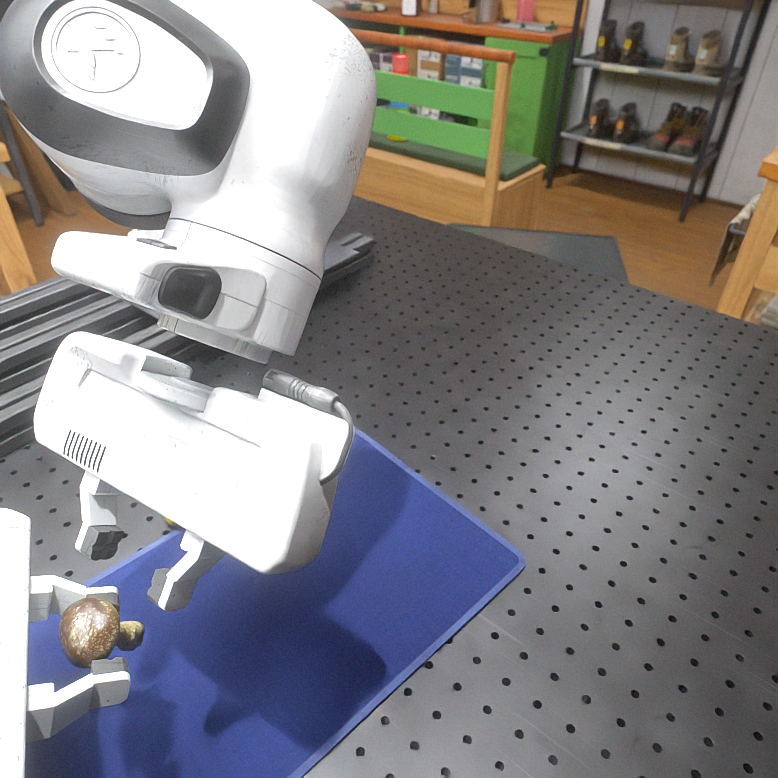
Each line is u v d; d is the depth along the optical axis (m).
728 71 2.895
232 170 0.302
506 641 0.466
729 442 0.647
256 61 0.301
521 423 0.667
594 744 0.408
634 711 0.426
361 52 0.321
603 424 0.667
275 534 0.284
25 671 0.288
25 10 0.270
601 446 0.643
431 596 0.492
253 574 0.506
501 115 2.251
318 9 0.309
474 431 0.655
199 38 0.281
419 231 1.069
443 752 0.403
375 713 0.422
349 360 0.756
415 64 3.931
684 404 0.697
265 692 0.430
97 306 0.772
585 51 3.625
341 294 0.887
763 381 0.734
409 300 0.876
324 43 0.308
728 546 0.539
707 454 0.632
